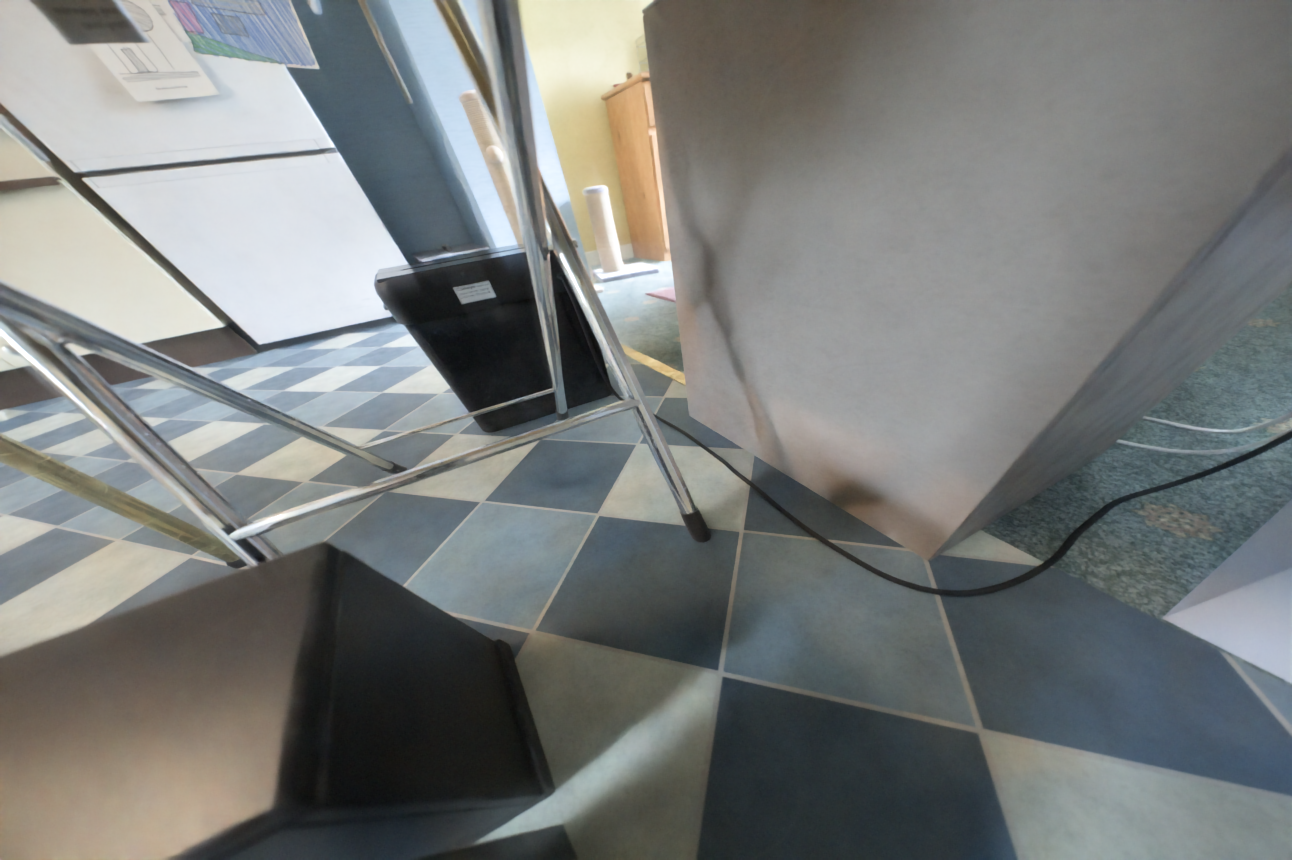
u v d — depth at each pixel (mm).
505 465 688
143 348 290
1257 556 335
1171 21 155
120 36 266
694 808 284
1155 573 384
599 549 500
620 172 2119
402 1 1220
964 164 229
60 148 1092
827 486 505
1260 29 143
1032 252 225
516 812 280
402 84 337
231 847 120
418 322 594
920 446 356
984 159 221
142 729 145
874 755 296
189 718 146
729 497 549
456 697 253
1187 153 168
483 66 306
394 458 757
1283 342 702
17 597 563
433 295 578
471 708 262
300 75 1538
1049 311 233
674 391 845
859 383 376
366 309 1654
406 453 768
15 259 1170
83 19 257
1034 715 304
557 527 543
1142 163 179
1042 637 349
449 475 684
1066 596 377
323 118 1634
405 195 1902
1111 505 450
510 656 384
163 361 303
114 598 536
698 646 381
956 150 229
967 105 215
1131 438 546
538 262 361
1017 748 289
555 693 362
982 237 240
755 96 312
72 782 133
